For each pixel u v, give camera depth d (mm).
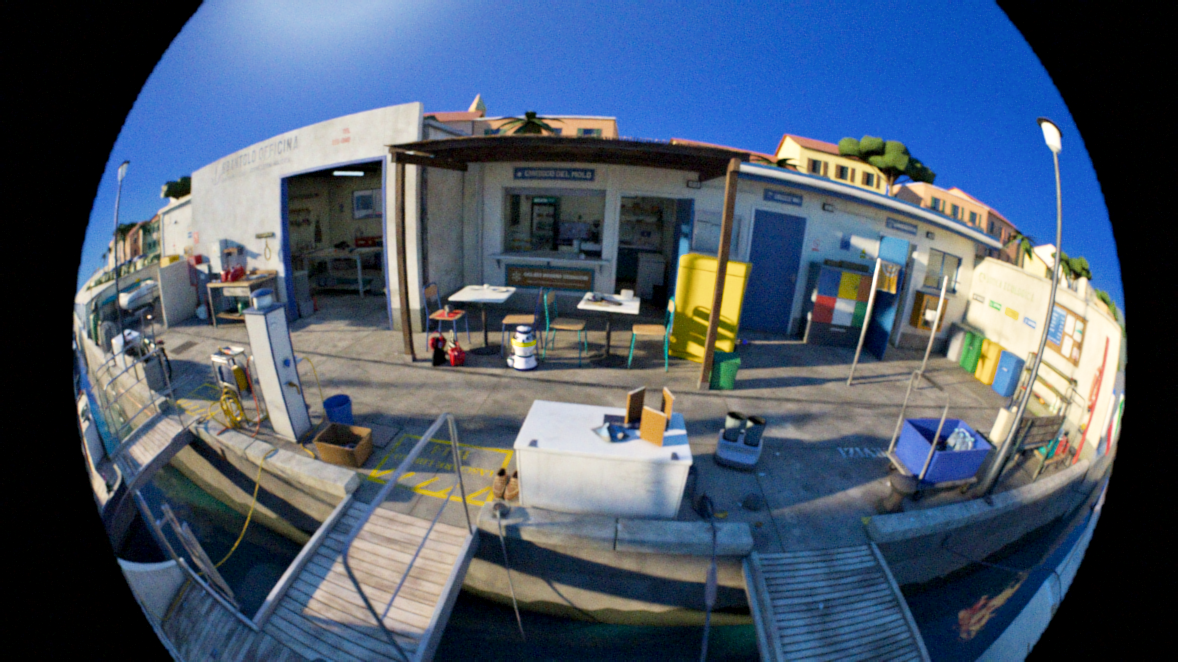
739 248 5840
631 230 9424
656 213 9226
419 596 1634
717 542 2030
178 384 2970
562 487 2210
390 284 5041
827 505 2432
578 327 4458
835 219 5550
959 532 2003
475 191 6021
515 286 6391
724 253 3625
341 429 2670
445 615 1586
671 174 5583
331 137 4274
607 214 5890
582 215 9377
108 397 2993
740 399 3997
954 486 2429
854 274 5426
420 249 4948
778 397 4069
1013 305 4295
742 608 2330
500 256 5993
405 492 2359
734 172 3333
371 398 3460
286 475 2205
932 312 4066
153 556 1150
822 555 2006
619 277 9330
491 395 3759
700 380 4151
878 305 5630
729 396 4046
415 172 4452
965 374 5089
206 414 2625
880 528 2003
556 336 5470
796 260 5878
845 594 1681
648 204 9161
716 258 4722
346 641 1256
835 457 2998
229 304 5412
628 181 5677
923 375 2318
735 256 5957
